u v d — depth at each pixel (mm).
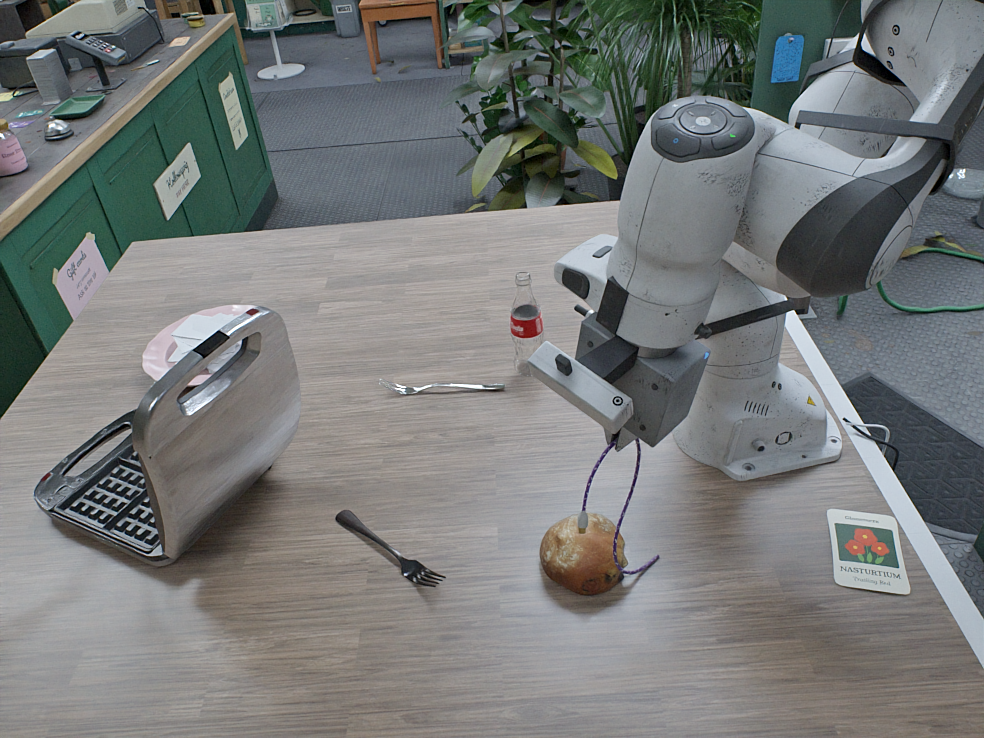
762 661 816
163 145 2825
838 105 818
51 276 2114
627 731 769
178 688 849
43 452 1191
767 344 943
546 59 3668
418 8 5554
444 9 5835
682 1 2618
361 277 1542
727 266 939
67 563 1007
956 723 748
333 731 795
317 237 1700
